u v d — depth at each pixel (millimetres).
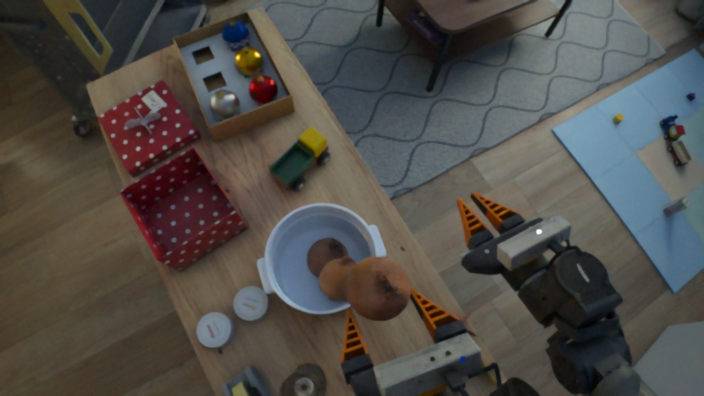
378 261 454
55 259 1580
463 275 1605
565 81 1920
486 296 1580
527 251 454
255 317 692
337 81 1883
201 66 851
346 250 707
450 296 732
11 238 1602
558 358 445
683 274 1616
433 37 1772
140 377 1446
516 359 1504
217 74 872
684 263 1632
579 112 1876
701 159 1807
